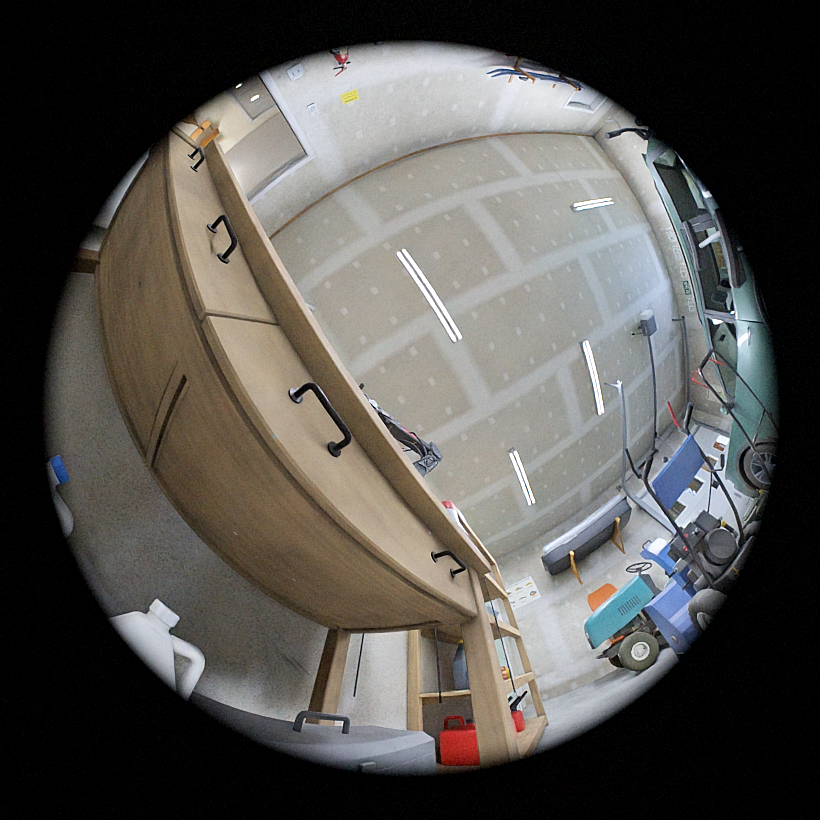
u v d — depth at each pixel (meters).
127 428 0.201
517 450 2.400
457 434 2.334
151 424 0.198
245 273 0.233
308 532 0.207
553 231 1.572
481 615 0.314
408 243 1.727
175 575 0.185
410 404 2.234
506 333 1.995
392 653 0.524
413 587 0.250
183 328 0.134
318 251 1.729
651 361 1.900
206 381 0.153
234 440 0.172
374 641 0.525
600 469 2.546
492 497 2.620
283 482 0.185
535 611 1.797
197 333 0.139
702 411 1.663
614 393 2.158
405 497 0.390
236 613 0.254
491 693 0.129
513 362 2.085
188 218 0.109
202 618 0.169
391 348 2.062
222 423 0.166
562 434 2.340
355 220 1.626
